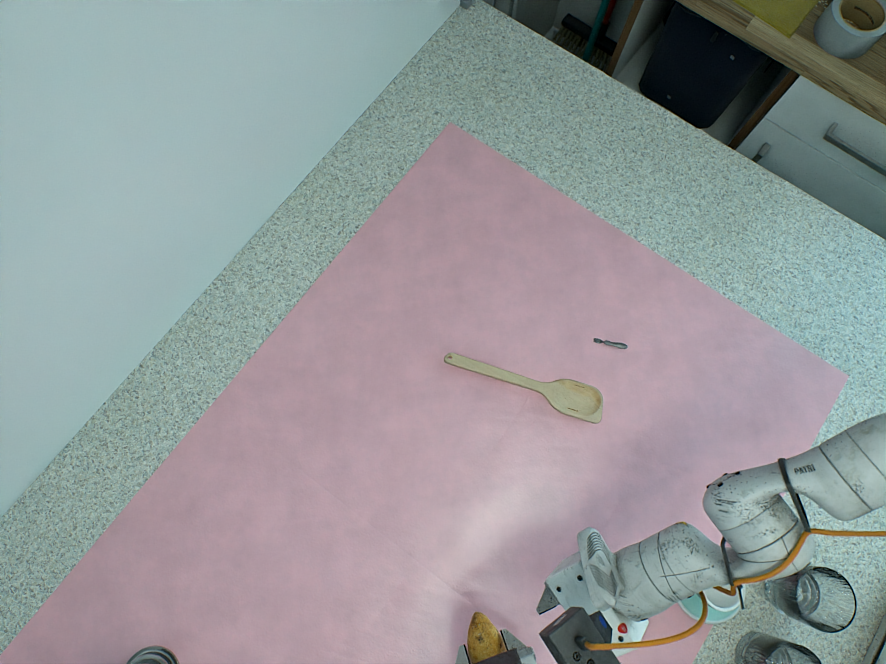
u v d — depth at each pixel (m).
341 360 0.968
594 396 0.948
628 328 0.989
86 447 0.927
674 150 1.084
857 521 0.911
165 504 0.904
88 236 0.707
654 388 0.962
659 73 1.339
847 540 0.903
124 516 0.899
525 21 1.761
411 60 1.130
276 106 0.865
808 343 0.987
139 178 0.721
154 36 0.619
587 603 0.653
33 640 0.851
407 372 0.964
